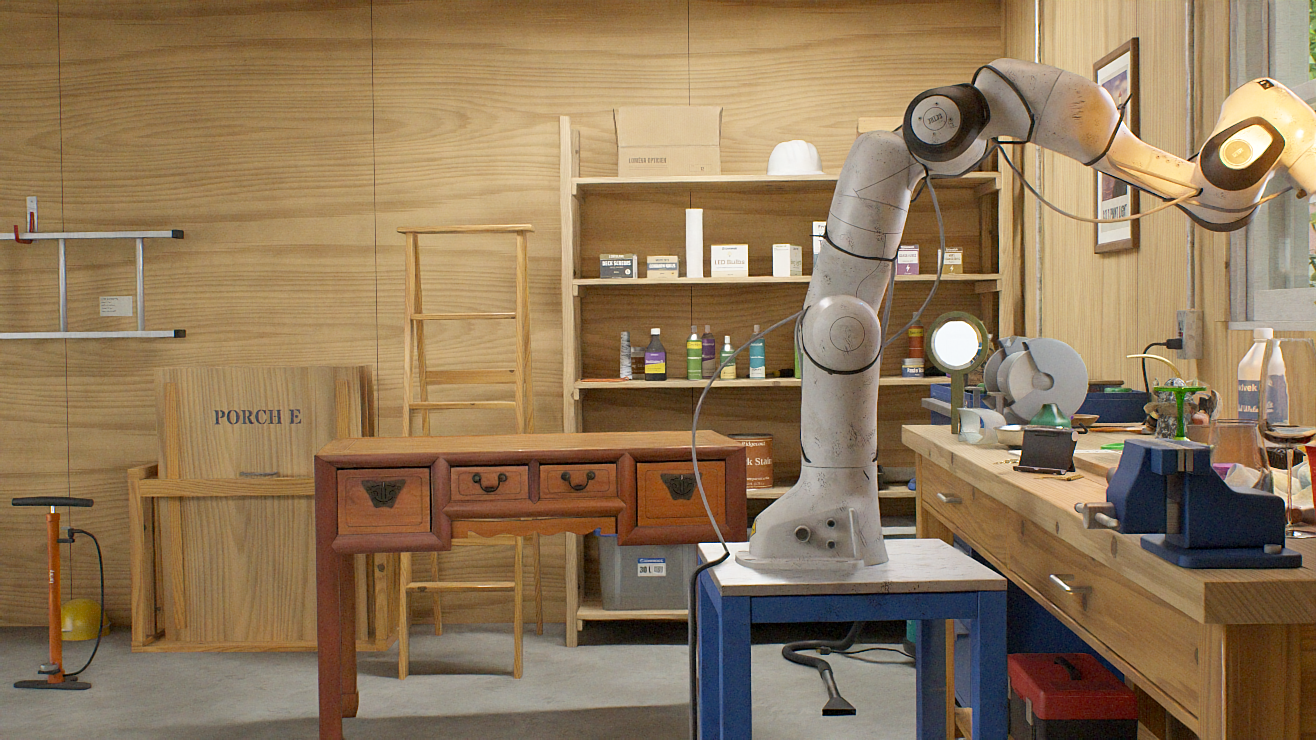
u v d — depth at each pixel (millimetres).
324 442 5542
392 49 5944
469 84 5940
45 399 6020
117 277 5998
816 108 5908
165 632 5625
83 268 6001
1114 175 2206
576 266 5876
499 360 5968
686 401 5954
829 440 2213
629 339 5684
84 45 5975
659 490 4132
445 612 6003
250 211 5977
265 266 5982
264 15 5953
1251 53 3347
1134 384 4120
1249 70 3348
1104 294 4415
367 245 5969
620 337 5953
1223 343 3416
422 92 5946
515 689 4908
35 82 5984
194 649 5526
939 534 3735
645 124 5537
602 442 4294
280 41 5955
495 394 5973
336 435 5538
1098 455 2725
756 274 5932
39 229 6001
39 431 6024
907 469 5760
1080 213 4682
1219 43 3376
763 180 5467
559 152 5939
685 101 5920
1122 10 4196
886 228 2207
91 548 6032
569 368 5501
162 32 5966
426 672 5162
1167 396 2865
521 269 5242
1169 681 1766
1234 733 1575
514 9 5927
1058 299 4982
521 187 5946
